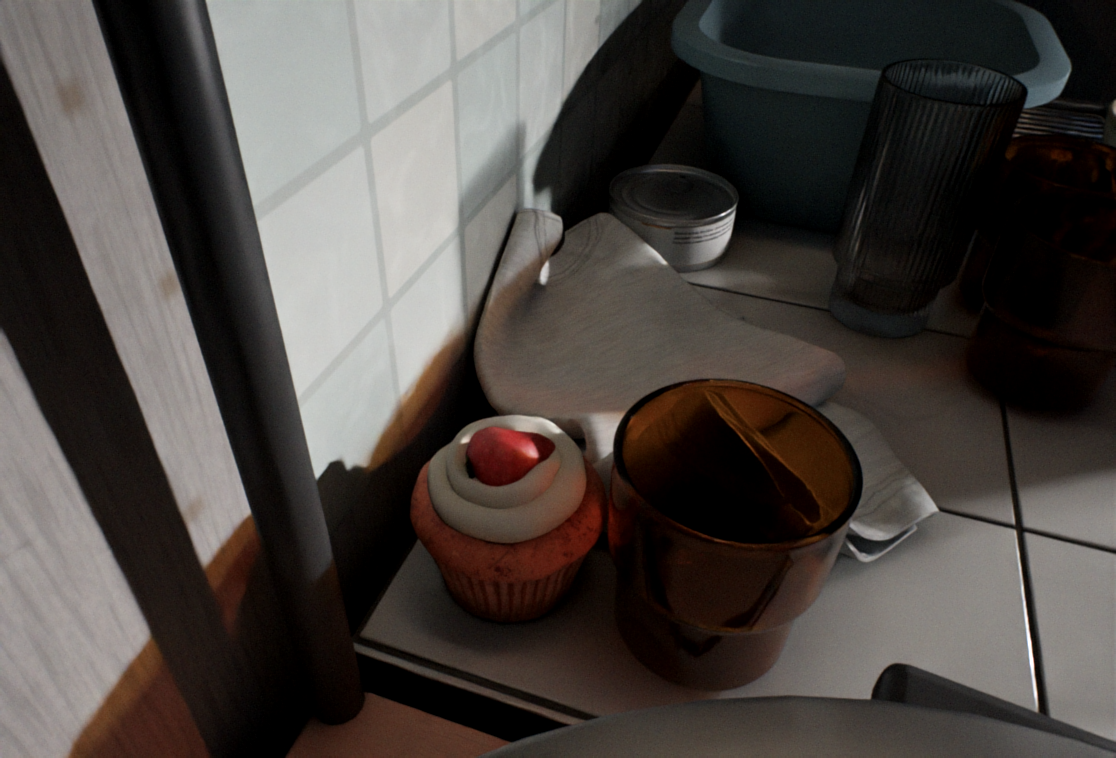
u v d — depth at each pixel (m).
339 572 0.343
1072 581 0.347
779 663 0.314
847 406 0.433
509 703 0.299
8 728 0.192
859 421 0.391
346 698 0.284
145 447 0.215
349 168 0.278
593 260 0.516
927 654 0.318
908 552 0.357
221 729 0.282
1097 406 0.437
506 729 0.311
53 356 0.180
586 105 0.537
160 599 0.235
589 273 0.507
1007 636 0.325
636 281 0.493
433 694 0.313
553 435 0.317
